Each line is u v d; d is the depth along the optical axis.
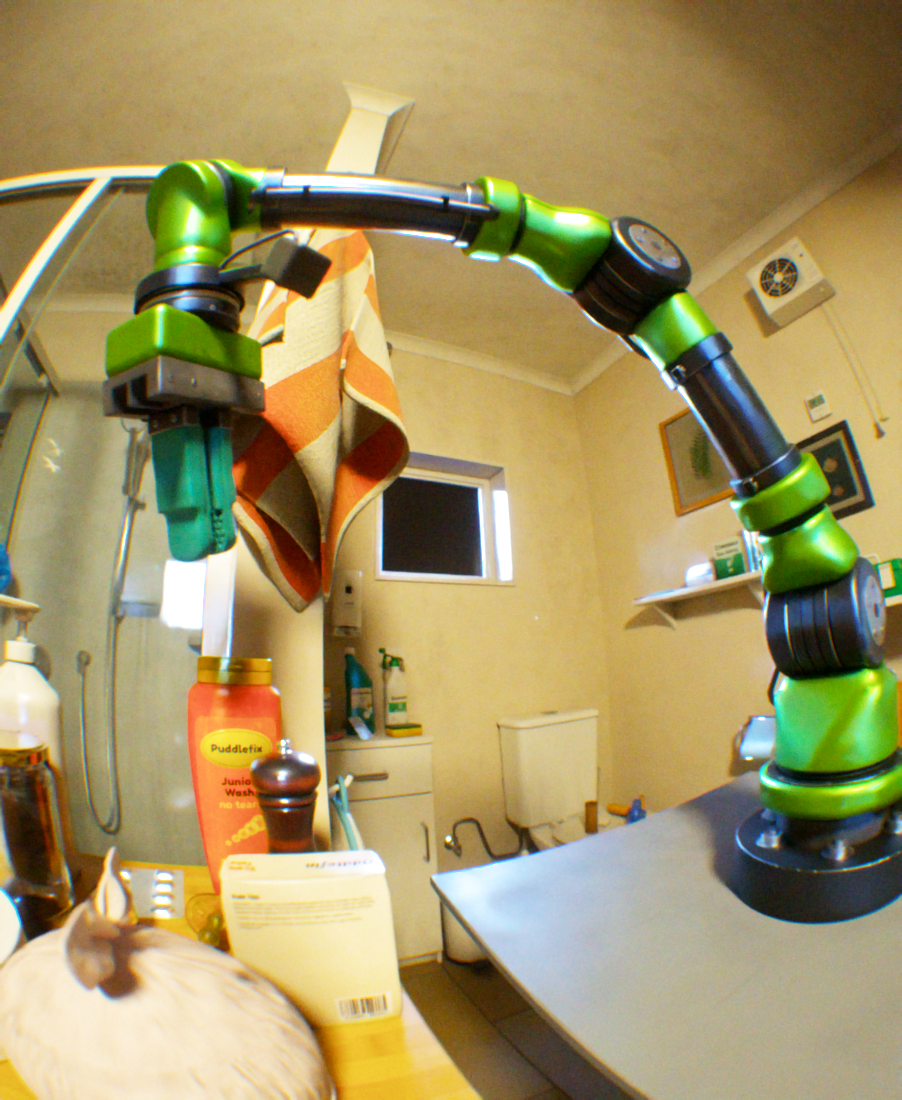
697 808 0.438
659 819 0.431
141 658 1.108
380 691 1.425
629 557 1.800
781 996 0.105
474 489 1.985
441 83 0.738
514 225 0.235
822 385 1.017
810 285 0.919
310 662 0.441
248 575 0.436
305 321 0.410
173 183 0.164
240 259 1.222
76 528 1.092
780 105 0.607
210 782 0.278
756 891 0.206
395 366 1.794
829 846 0.182
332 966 0.146
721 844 0.326
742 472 0.272
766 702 1.145
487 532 1.921
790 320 1.081
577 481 2.070
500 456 1.904
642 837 0.389
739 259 1.240
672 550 1.589
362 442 0.575
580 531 1.994
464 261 1.414
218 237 0.189
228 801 0.278
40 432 1.065
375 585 1.517
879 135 0.515
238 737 0.297
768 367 1.198
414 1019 0.145
